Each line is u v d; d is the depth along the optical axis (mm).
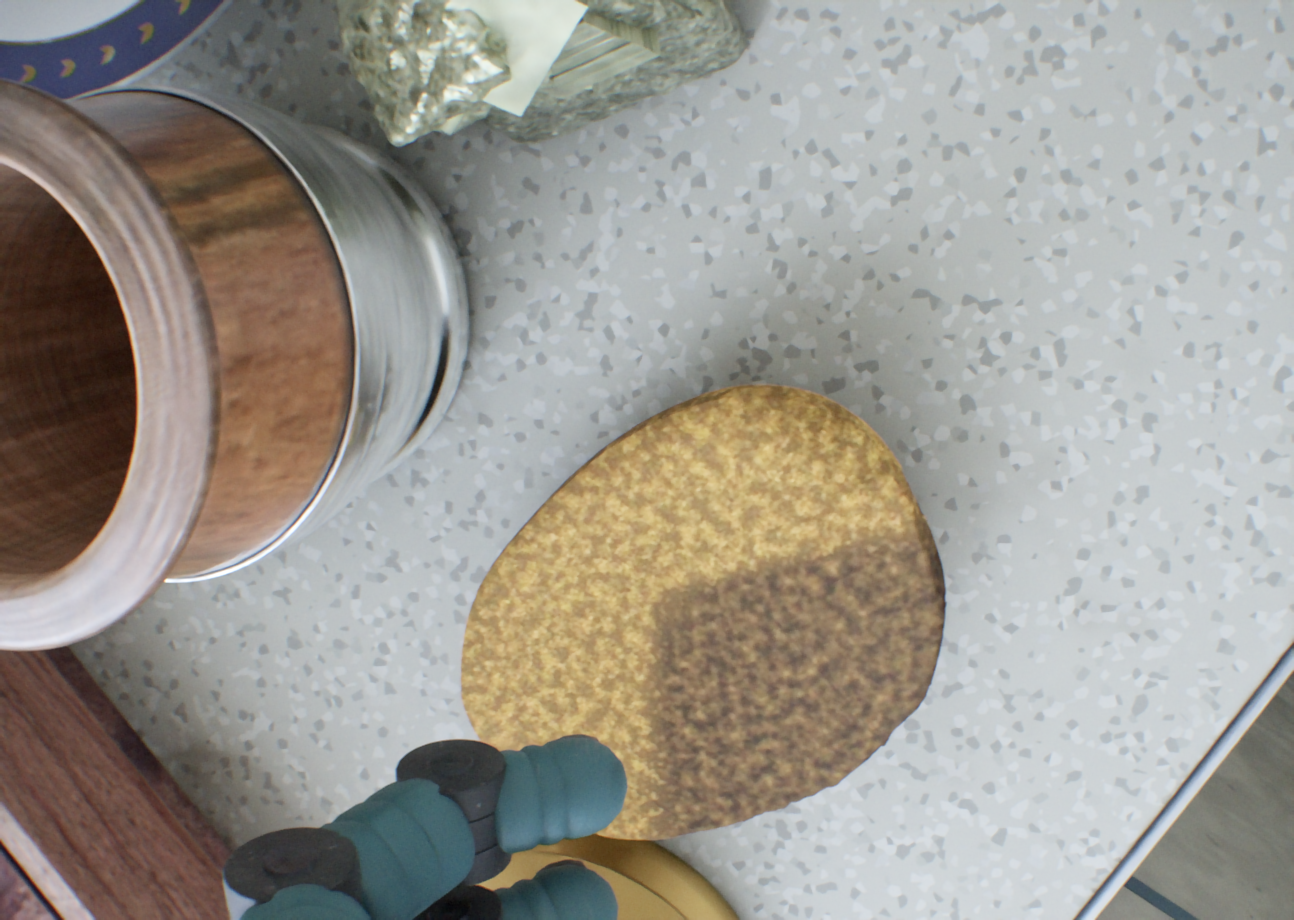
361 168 254
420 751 162
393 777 306
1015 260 248
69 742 301
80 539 220
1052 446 255
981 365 254
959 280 251
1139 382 248
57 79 261
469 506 285
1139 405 249
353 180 230
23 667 303
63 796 291
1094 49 235
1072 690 266
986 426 257
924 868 282
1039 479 257
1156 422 249
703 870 294
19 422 236
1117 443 252
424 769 158
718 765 266
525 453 279
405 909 146
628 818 276
